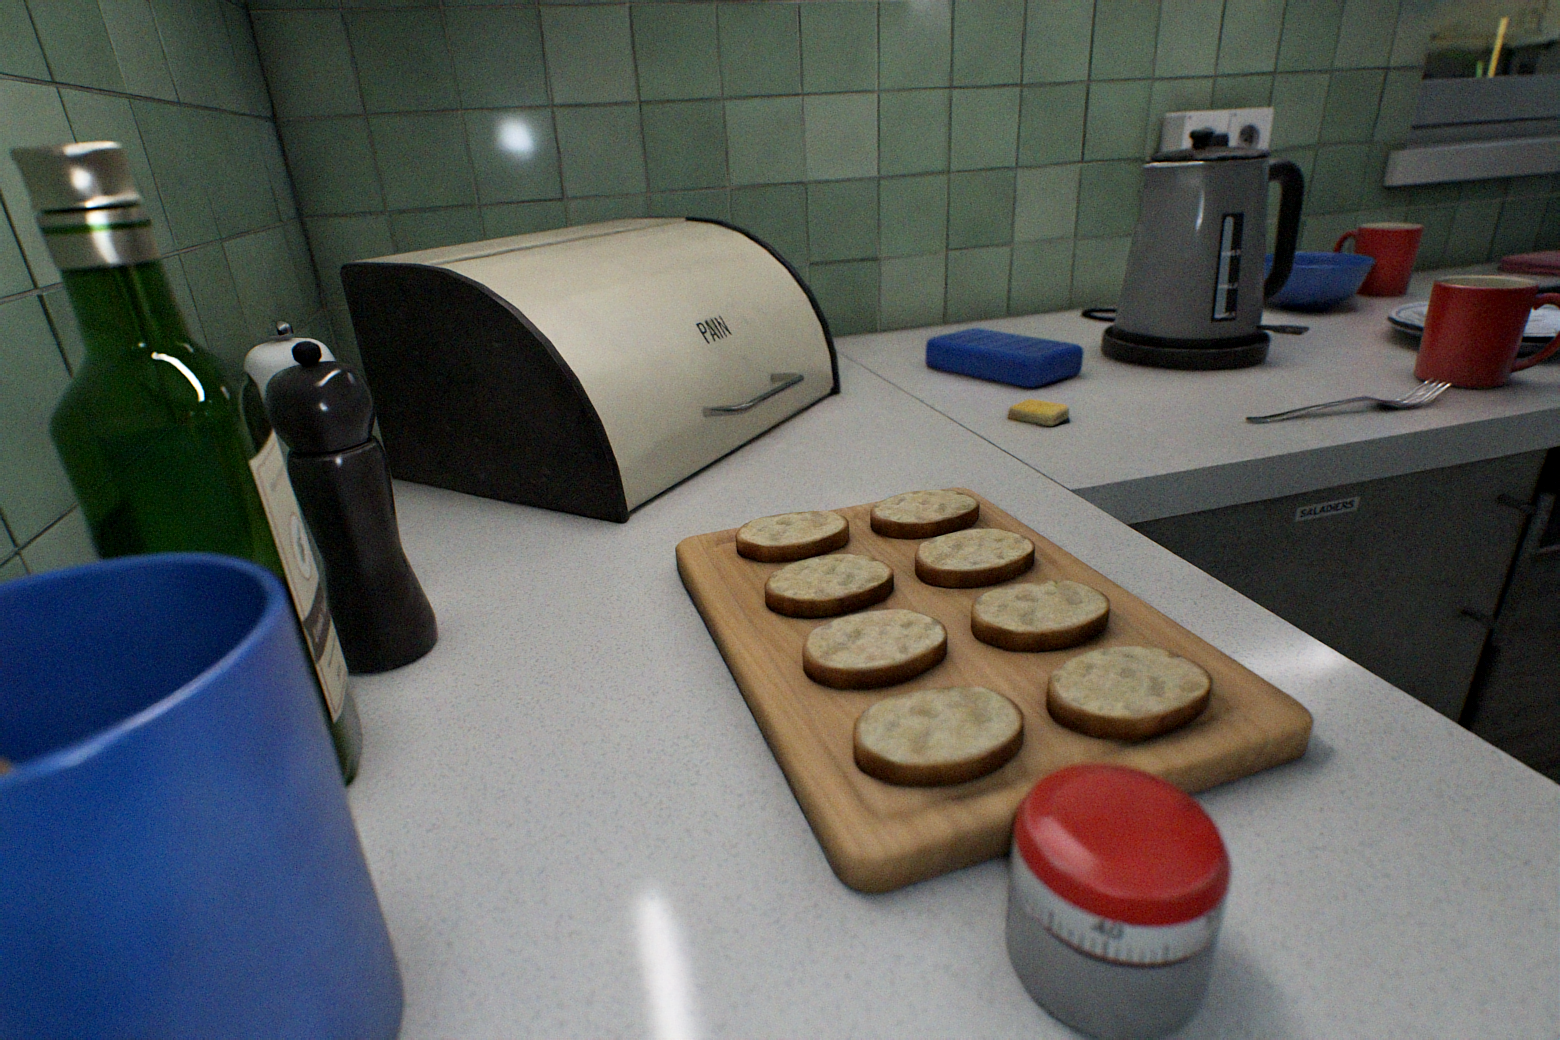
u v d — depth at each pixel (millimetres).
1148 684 368
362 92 941
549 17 962
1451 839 321
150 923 186
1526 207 1446
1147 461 695
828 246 1147
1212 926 243
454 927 309
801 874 323
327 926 231
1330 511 791
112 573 252
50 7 494
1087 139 1188
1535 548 825
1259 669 426
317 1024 229
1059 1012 261
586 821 354
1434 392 821
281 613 220
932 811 321
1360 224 1367
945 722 351
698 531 616
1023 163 1178
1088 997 252
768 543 517
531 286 652
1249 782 354
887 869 305
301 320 903
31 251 436
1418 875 307
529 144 1005
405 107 957
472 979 289
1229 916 296
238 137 795
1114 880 239
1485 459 822
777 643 436
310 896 224
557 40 972
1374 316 1135
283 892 214
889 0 1052
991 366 932
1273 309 1210
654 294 728
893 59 1079
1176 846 246
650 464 661
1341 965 276
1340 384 862
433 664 472
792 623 452
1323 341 1026
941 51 1092
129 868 181
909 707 361
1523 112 1524
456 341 646
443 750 402
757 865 328
